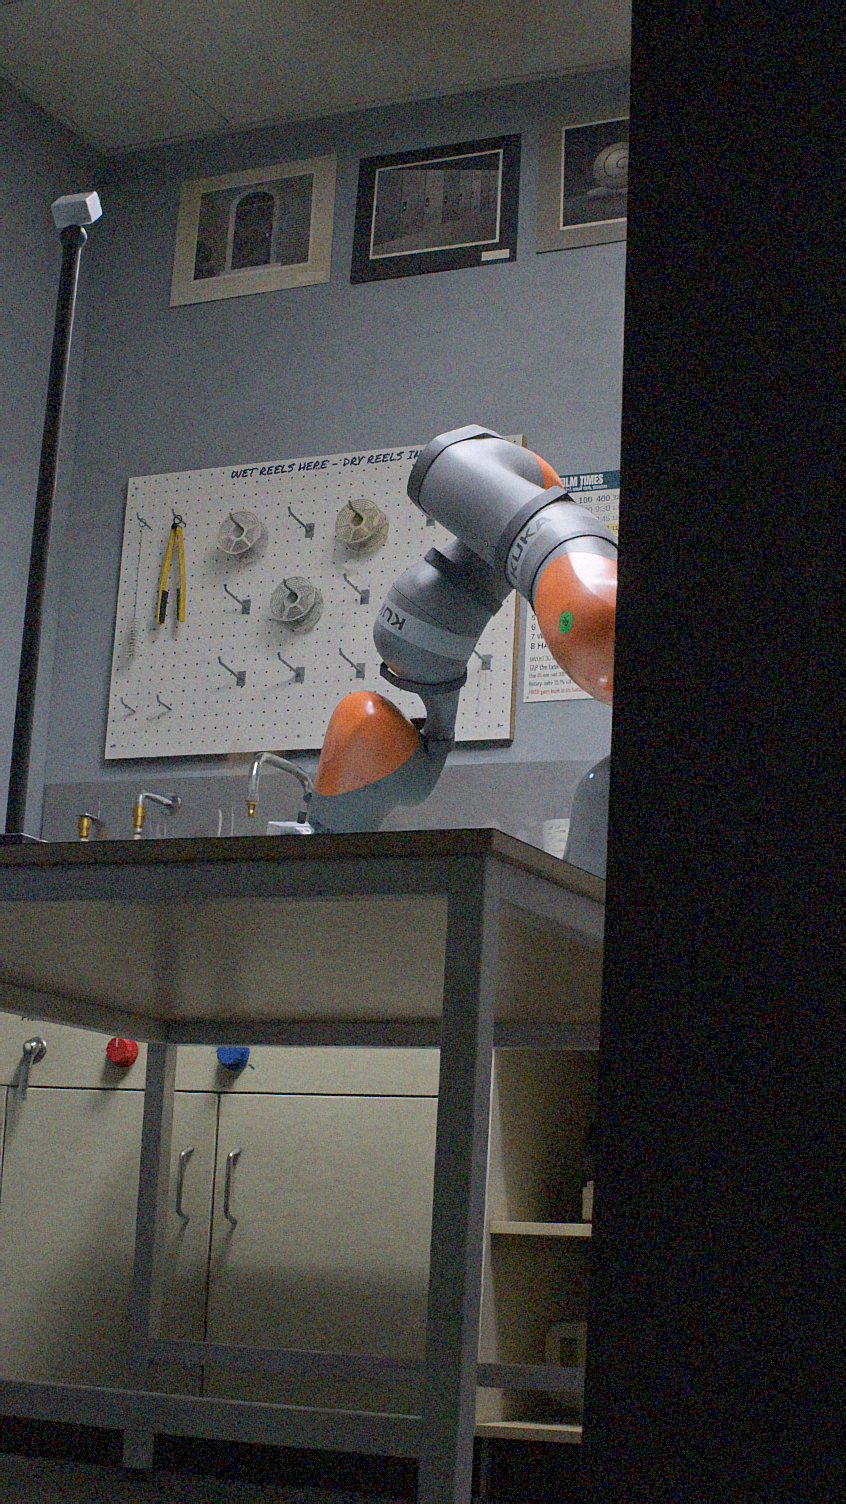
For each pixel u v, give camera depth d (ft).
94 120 15.854
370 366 15.040
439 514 10.105
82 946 9.093
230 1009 11.015
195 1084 12.119
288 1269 11.668
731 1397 3.276
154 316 15.852
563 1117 12.424
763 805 3.459
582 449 14.279
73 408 15.887
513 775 13.958
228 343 15.543
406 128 15.349
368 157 15.413
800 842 3.422
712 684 3.534
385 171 15.328
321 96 15.406
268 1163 11.845
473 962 6.579
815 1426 3.217
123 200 16.202
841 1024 3.336
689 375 3.664
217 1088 12.061
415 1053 11.648
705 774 3.507
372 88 15.267
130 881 7.104
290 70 15.070
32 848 7.240
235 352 15.503
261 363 15.396
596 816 9.013
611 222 14.528
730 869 3.458
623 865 3.529
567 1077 12.498
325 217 15.443
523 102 15.019
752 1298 3.298
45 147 15.679
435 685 10.443
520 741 14.018
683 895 3.479
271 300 15.479
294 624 14.674
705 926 3.454
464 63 14.878
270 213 15.629
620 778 3.562
